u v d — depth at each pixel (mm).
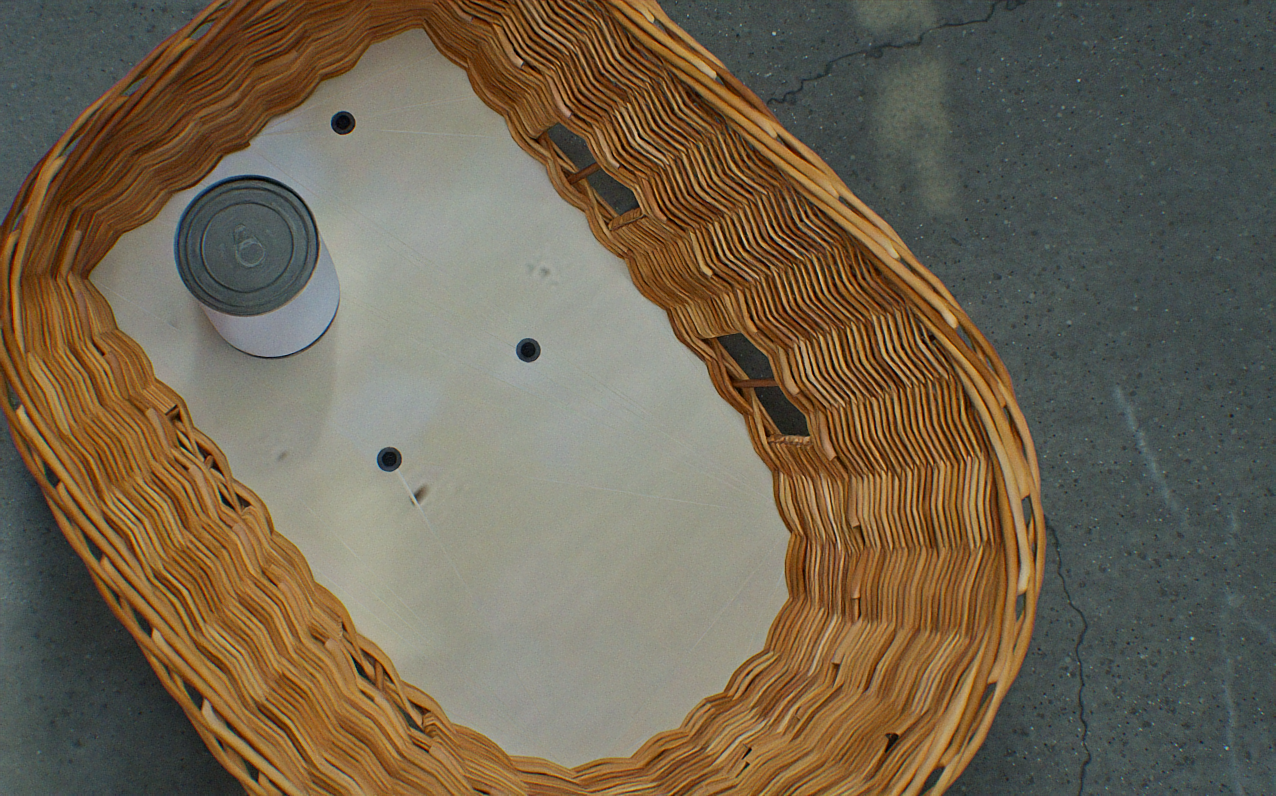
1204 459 1580
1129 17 1641
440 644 1545
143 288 1592
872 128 1626
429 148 1611
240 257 1485
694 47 1436
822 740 1412
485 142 1612
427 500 1564
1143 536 1570
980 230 1611
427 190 1605
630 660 1543
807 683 1481
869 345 1432
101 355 1514
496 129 1614
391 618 1549
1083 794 1537
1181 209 1614
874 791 1317
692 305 1557
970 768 1541
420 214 1602
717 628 1547
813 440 1504
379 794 1380
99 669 1555
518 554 1557
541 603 1550
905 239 1610
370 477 1567
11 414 1399
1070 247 1609
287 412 1576
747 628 1547
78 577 1566
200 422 1574
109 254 1597
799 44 1638
